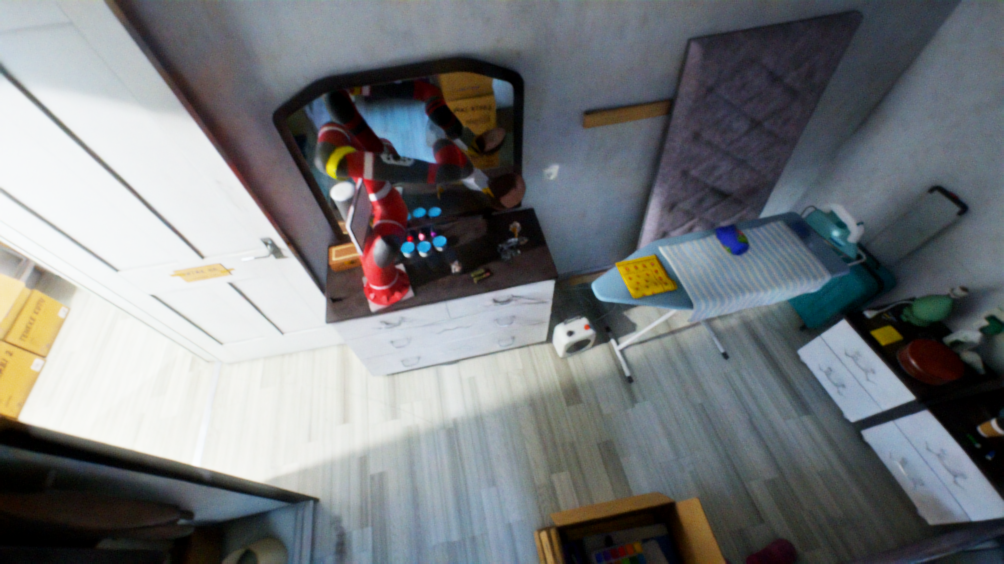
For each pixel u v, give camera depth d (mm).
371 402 2362
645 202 2324
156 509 1216
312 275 2027
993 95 1654
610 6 1407
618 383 2364
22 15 990
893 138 2034
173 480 1283
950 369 1740
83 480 1116
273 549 1811
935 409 1716
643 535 1272
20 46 1051
